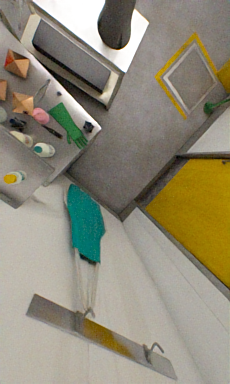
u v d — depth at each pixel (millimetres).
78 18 929
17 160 583
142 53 1874
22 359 269
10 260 398
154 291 949
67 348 334
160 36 1886
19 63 866
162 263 1119
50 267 478
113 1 782
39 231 580
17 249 441
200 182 1508
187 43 1981
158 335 617
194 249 1074
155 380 438
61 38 1449
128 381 377
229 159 1433
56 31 1430
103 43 986
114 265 821
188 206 1403
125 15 820
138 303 695
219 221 1080
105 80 1609
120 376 372
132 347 461
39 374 270
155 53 1911
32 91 942
